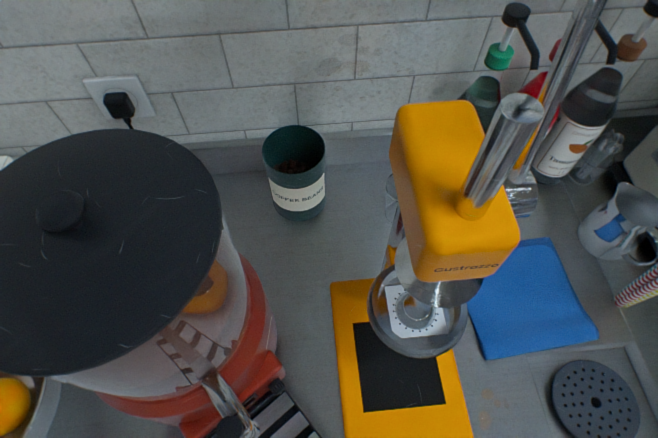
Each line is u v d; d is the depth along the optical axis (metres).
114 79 0.643
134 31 0.587
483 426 0.616
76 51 0.606
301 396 0.638
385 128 0.803
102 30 0.582
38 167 0.373
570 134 0.707
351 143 0.805
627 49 0.586
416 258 0.318
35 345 0.297
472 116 0.339
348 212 0.802
